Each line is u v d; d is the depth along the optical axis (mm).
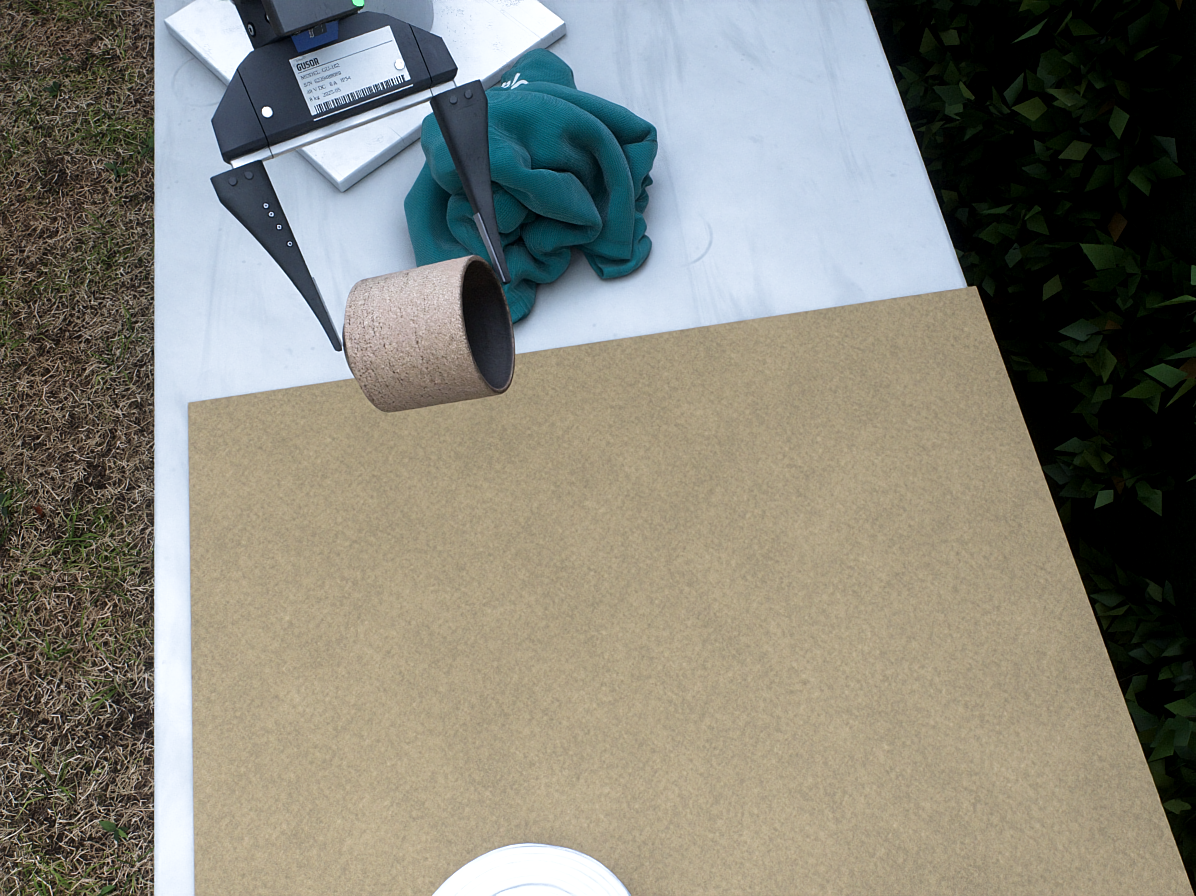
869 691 963
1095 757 937
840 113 1226
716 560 1014
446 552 1022
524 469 1055
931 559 1011
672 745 947
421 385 686
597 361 1101
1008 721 950
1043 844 909
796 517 1030
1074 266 1537
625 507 1037
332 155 1194
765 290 1135
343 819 927
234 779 942
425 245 1115
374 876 908
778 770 937
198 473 1059
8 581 1820
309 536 1031
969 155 1666
